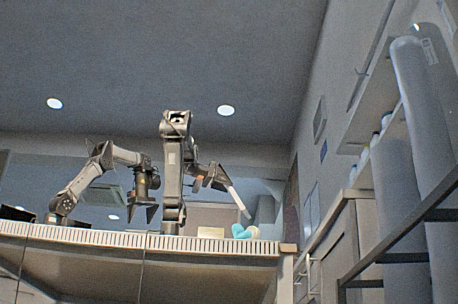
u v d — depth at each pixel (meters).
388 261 0.754
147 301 1.954
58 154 5.263
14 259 1.470
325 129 3.355
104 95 4.695
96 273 1.499
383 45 1.536
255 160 5.310
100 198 7.193
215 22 3.697
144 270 1.388
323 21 3.549
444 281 0.605
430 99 0.779
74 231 1.115
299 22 3.643
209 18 3.657
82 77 4.420
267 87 4.467
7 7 3.485
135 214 7.864
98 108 4.921
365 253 1.054
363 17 2.379
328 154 3.207
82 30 3.802
